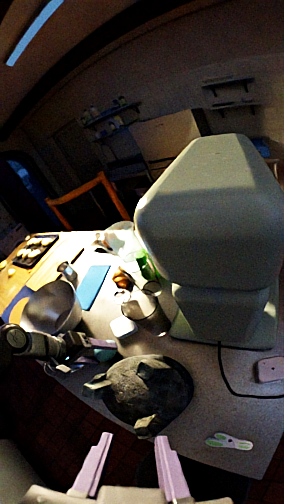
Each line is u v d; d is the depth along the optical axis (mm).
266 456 122
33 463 546
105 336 524
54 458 602
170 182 164
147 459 456
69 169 3342
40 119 2349
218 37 667
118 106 1685
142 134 1510
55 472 493
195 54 926
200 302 229
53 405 1036
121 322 524
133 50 1051
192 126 1249
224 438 188
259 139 1398
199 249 146
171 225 144
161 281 616
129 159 2398
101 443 89
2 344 220
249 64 806
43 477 443
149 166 1811
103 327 554
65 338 345
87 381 414
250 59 753
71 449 675
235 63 860
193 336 391
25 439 746
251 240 117
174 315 501
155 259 189
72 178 3446
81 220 3750
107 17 485
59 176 3519
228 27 533
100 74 1435
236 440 174
